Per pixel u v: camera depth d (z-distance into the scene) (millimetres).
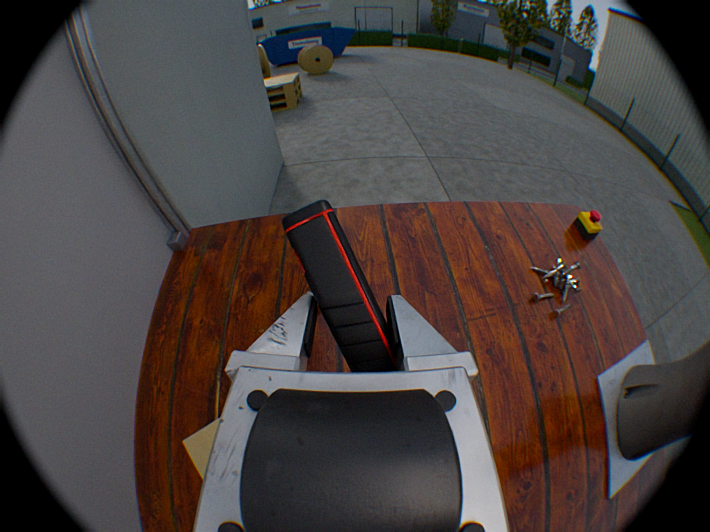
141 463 228
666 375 135
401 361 93
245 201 1251
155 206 438
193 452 209
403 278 450
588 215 468
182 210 694
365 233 518
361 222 538
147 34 296
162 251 481
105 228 293
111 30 163
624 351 291
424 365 82
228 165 1031
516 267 448
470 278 441
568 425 248
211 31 616
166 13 316
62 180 171
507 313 392
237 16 781
